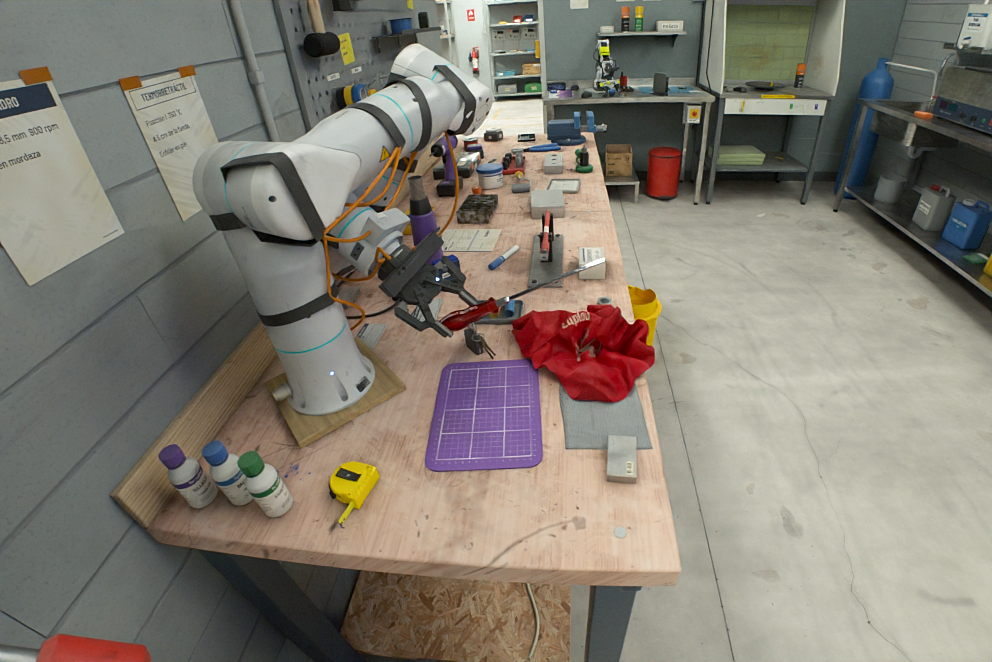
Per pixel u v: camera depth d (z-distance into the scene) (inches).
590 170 67.98
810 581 49.67
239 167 20.13
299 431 27.65
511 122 274.19
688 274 110.48
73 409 19.52
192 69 26.40
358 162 23.38
